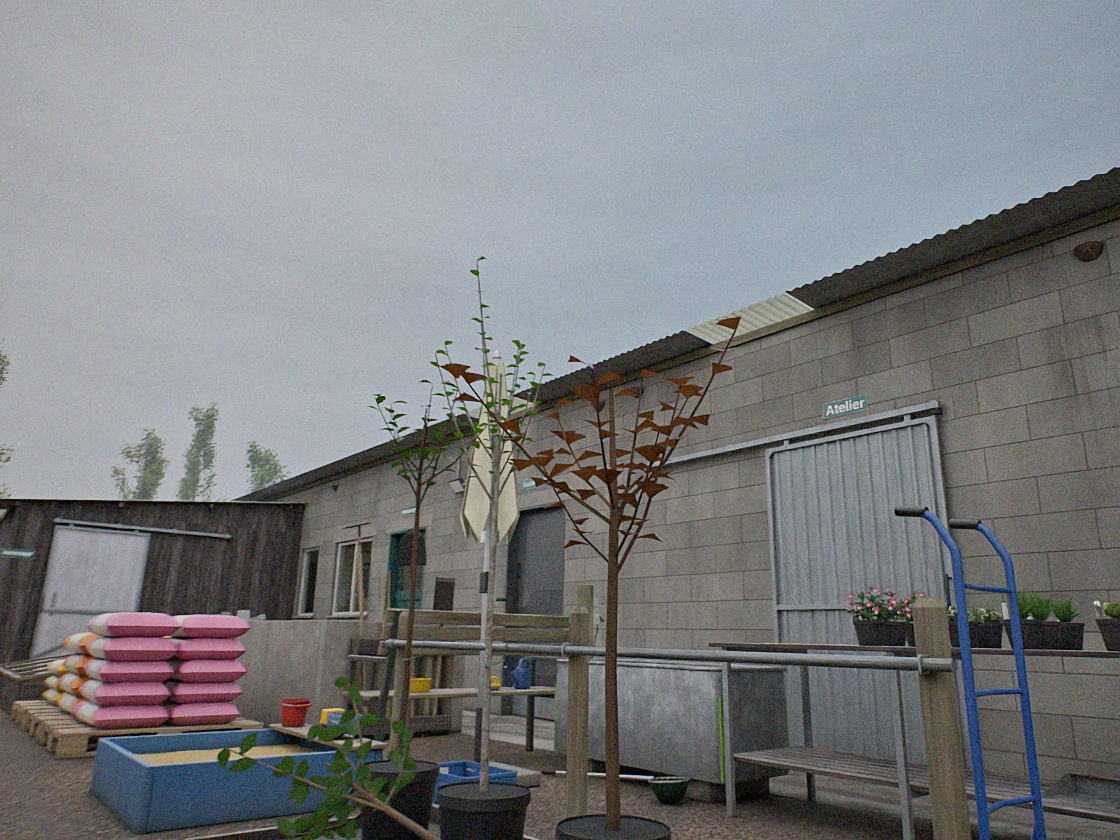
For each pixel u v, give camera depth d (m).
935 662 1.490
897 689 2.987
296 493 13.069
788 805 3.730
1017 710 4.187
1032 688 4.151
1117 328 4.154
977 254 4.792
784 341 5.833
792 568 5.385
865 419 5.122
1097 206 4.300
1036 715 4.114
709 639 5.862
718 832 3.175
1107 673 3.908
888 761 3.477
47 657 10.082
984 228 4.582
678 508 6.348
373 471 10.918
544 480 2.298
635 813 3.489
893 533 4.871
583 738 2.270
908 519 4.813
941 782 1.469
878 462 5.037
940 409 4.771
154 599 11.029
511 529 4.462
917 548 4.736
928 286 5.027
